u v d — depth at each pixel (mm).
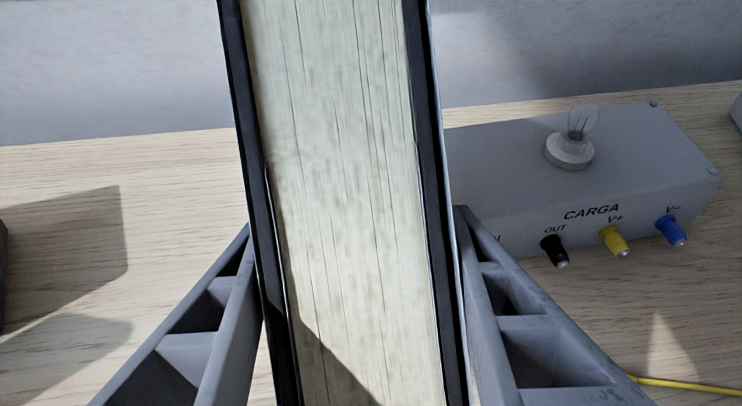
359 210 111
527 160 389
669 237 399
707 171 390
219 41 457
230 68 107
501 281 107
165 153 460
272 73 107
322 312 113
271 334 115
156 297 374
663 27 535
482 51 515
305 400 116
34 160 448
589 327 376
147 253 396
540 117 419
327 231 111
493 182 374
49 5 412
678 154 400
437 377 115
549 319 94
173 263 392
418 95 105
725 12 537
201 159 458
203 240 406
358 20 106
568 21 509
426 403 116
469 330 106
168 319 101
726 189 465
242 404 99
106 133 504
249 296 108
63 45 436
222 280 109
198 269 390
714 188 393
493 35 504
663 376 357
